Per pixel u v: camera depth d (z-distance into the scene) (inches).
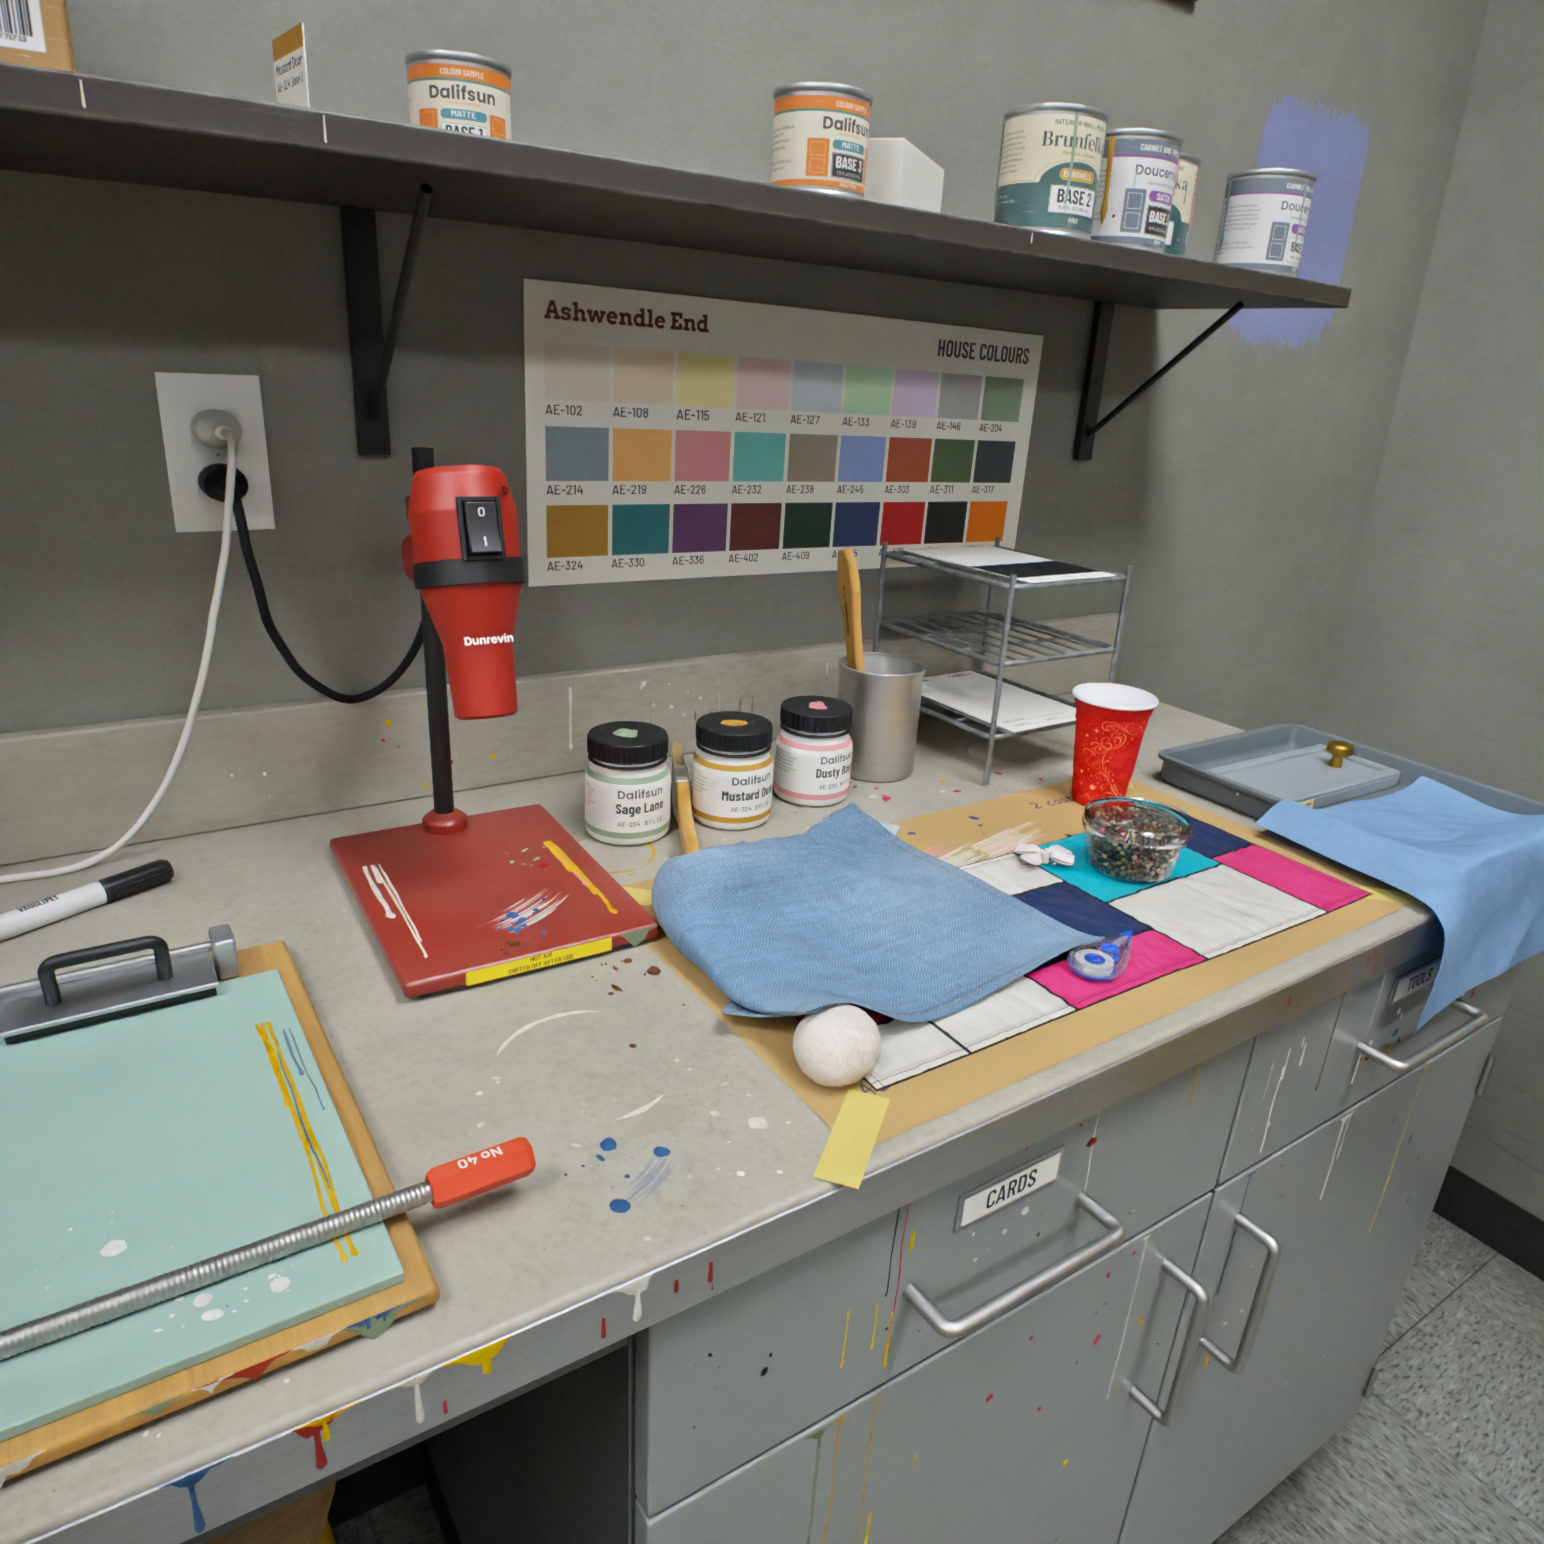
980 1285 26.24
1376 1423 55.10
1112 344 49.76
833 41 37.34
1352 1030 34.06
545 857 32.21
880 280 41.68
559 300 35.09
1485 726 63.19
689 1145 21.58
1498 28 56.82
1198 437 55.40
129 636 31.46
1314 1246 39.06
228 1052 22.30
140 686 32.07
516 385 35.31
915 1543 29.12
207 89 28.13
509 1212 19.59
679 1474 21.98
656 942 29.04
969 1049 25.13
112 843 32.36
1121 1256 30.14
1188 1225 32.01
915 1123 22.57
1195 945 30.49
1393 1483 51.97
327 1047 23.06
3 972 25.83
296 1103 20.92
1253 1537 49.16
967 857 35.36
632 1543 23.13
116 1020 23.09
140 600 31.31
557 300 35.05
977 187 42.72
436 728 32.39
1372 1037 35.25
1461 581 63.07
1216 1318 35.97
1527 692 60.98
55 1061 21.65
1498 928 36.76
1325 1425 48.43
